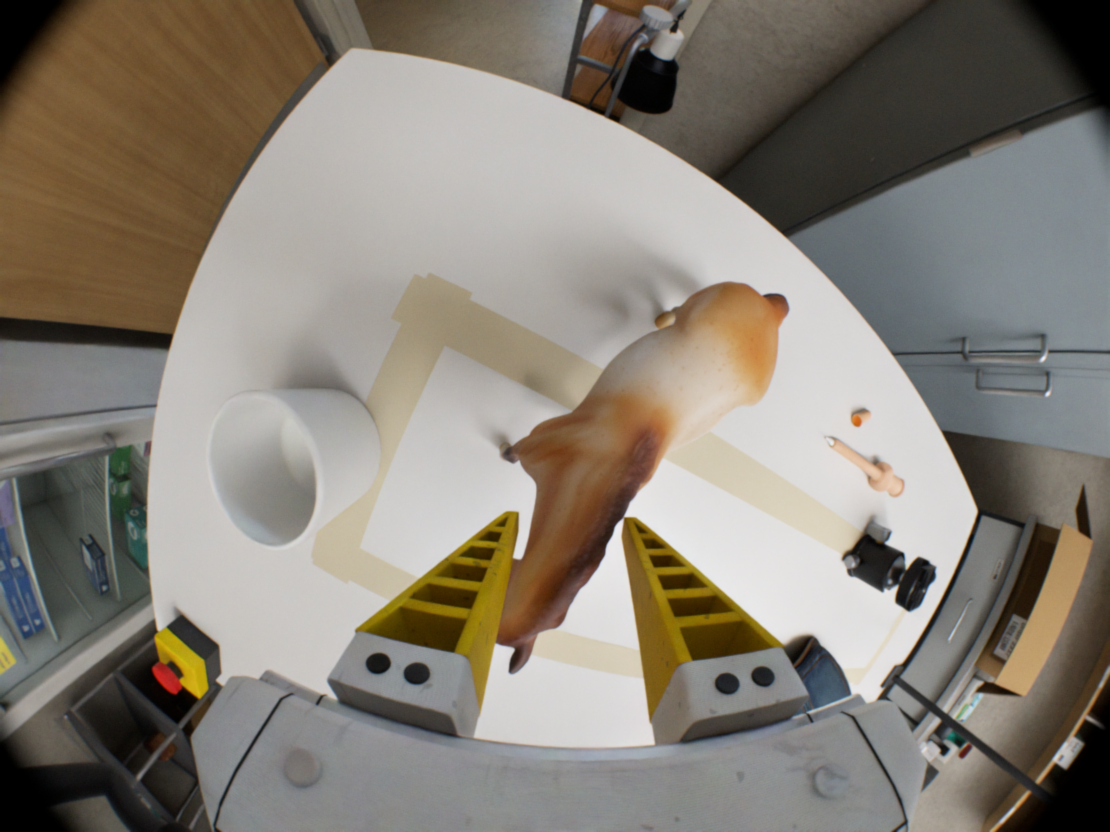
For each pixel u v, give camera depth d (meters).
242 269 0.200
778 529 0.269
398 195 0.211
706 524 0.258
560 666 0.258
